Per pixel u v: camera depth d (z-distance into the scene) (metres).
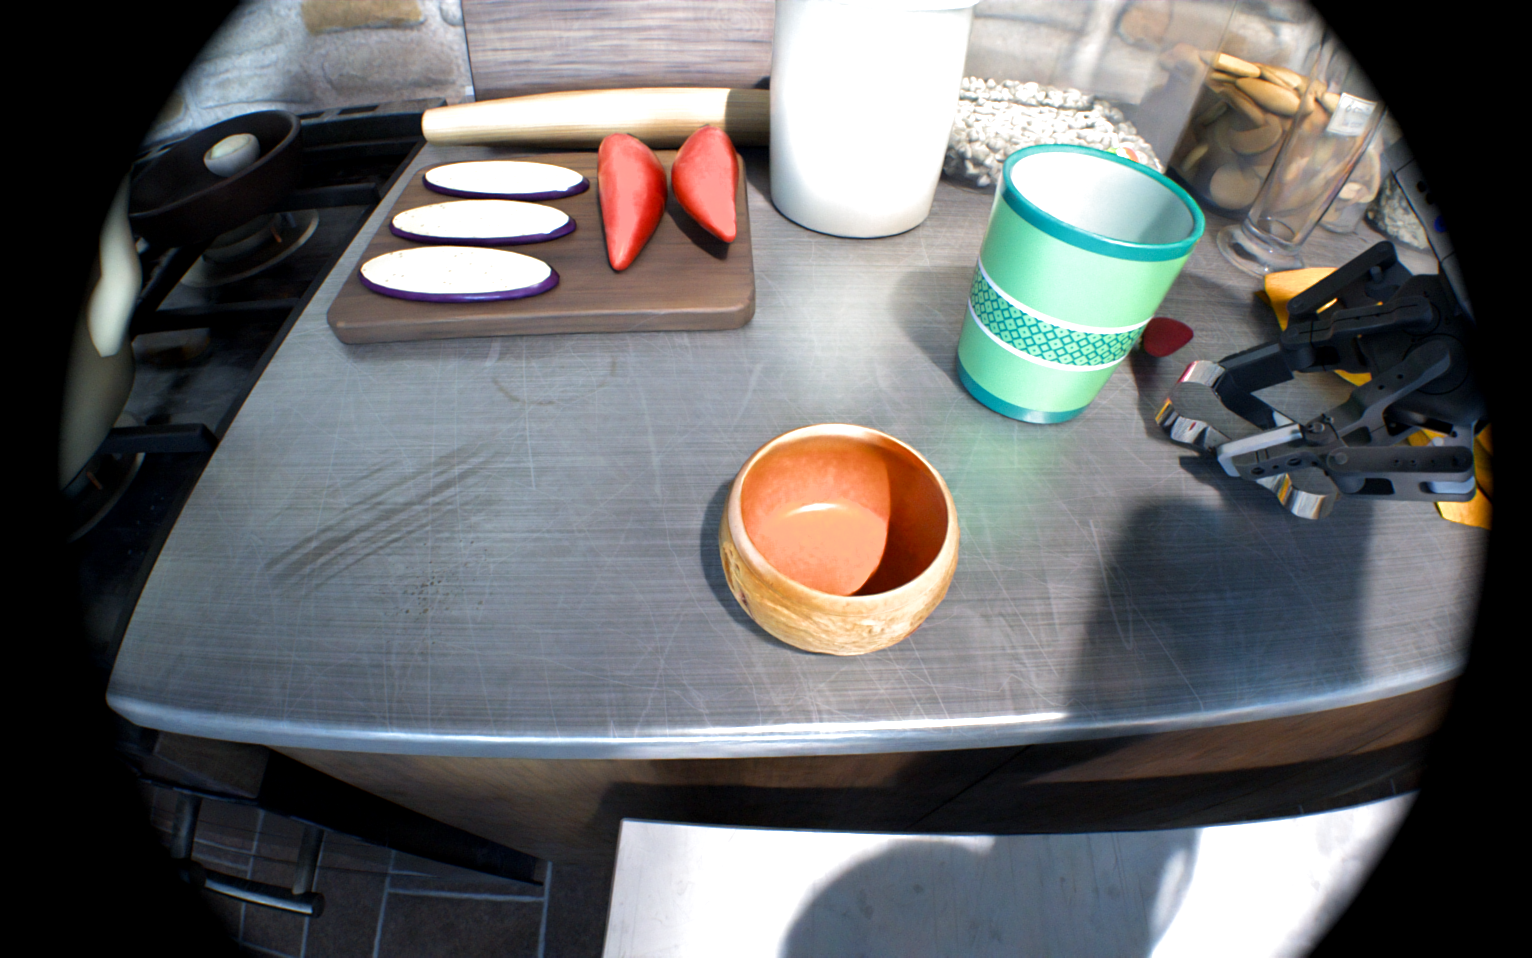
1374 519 0.285
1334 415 0.239
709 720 0.221
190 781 0.292
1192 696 0.230
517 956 0.851
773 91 0.377
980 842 0.263
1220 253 0.433
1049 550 0.270
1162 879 0.251
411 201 0.408
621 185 0.356
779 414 0.315
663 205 0.382
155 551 0.267
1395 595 0.258
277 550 0.256
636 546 0.265
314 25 0.504
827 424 0.237
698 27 0.473
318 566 0.252
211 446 0.305
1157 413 0.315
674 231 0.387
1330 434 0.237
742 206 0.408
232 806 0.326
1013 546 0.270
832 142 0.365
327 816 0.380
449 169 0.423
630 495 0.281
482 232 0.371
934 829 0.605
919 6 0.300
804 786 0.387
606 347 0.342
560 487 0.282
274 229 0.463
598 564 0.259
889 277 0.390
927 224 0.432
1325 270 0.376
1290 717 0.337
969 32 0.338
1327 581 0.262
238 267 0.451
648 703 0.224
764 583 0.200
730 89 0.466
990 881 0.253
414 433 0.300
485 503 0.276
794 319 0.362
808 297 0.375
